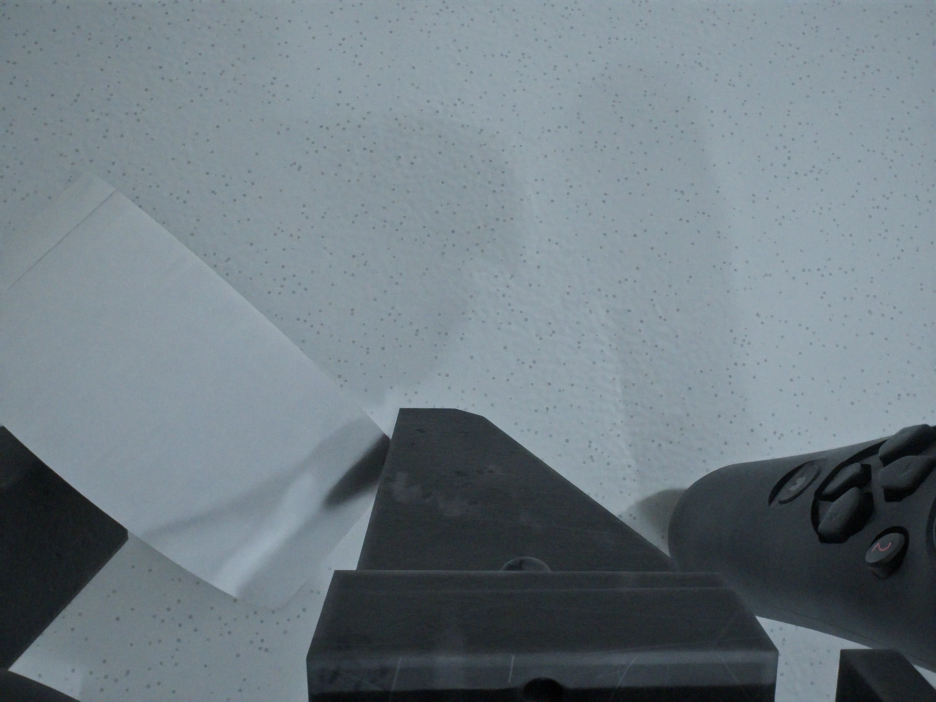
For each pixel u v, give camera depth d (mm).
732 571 142
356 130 209
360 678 55
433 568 81
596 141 214
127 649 176
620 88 218
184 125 205
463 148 210
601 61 220
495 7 221
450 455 114
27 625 110
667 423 198
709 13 226
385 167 207
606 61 220
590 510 95
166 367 110
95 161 201
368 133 209
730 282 208
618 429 197
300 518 125
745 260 210
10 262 119
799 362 205
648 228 210
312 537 130
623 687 56
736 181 215
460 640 57
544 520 93
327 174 205
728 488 155
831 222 215
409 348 197
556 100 216
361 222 203
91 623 176
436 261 202
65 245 117
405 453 115
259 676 177
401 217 204
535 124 214
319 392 119
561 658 55
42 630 114
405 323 198
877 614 96
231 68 210
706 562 154
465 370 197
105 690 173
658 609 61
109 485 107
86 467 107
